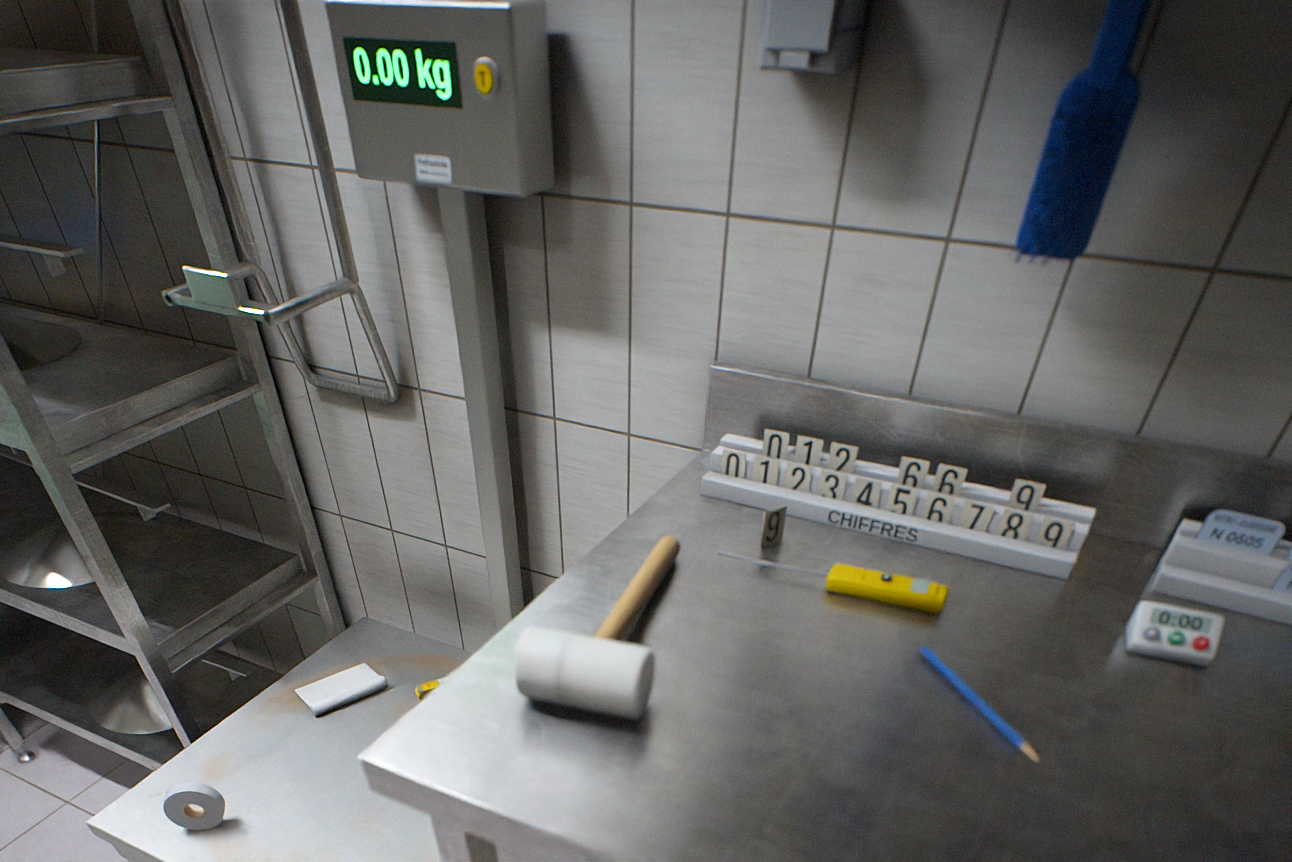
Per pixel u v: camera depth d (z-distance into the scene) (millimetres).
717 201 884
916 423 914
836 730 683
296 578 1567
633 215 932
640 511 945
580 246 982
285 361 1314
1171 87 678
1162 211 728
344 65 894
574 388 1107
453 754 664
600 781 643
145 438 1189
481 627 1511
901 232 826
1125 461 845
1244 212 705
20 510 1676
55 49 1141
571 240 982
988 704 706
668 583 839
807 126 806
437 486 1336
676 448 1095
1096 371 826
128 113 1025
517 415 1177
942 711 700
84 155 1235
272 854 1127
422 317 1145
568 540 1282
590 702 671
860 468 913
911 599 796
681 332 992
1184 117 685
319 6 944
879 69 754
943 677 732
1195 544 809
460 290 1029
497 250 1033
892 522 886
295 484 1451
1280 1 623
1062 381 845
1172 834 603
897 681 728
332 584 1615
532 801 628
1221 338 765
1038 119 727
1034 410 873
